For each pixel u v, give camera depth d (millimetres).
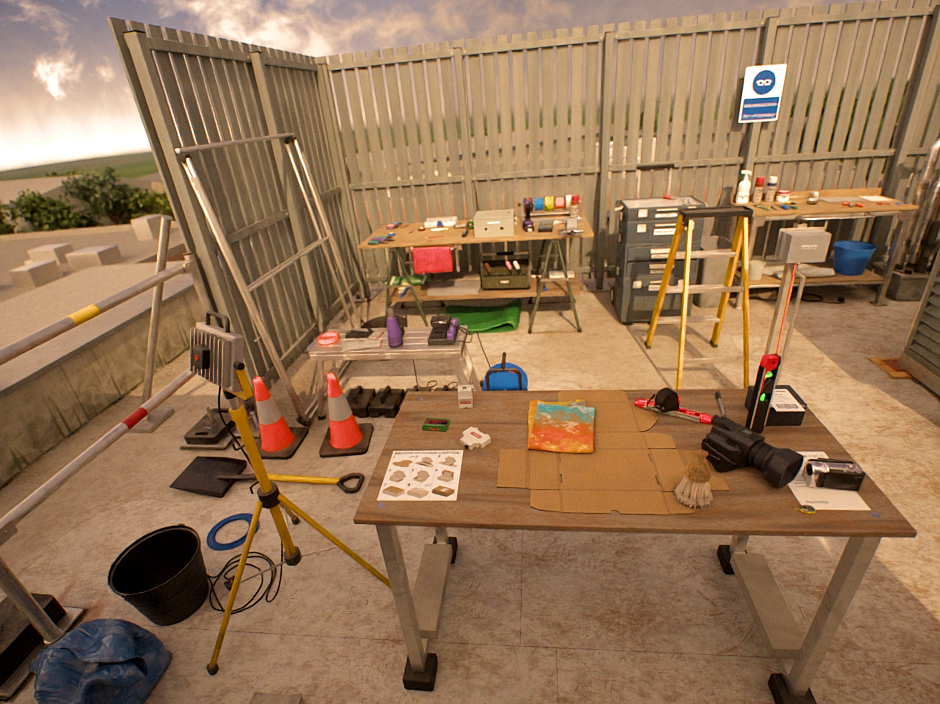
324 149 4136
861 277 3806
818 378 2963
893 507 1067
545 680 1546
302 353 3921
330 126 4163
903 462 2259
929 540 1866
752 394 1289
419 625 1595
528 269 3826
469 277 4267
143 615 1873
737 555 1726
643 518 1109
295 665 1655
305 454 2723
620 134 4010
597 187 4235
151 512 2396
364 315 4554
